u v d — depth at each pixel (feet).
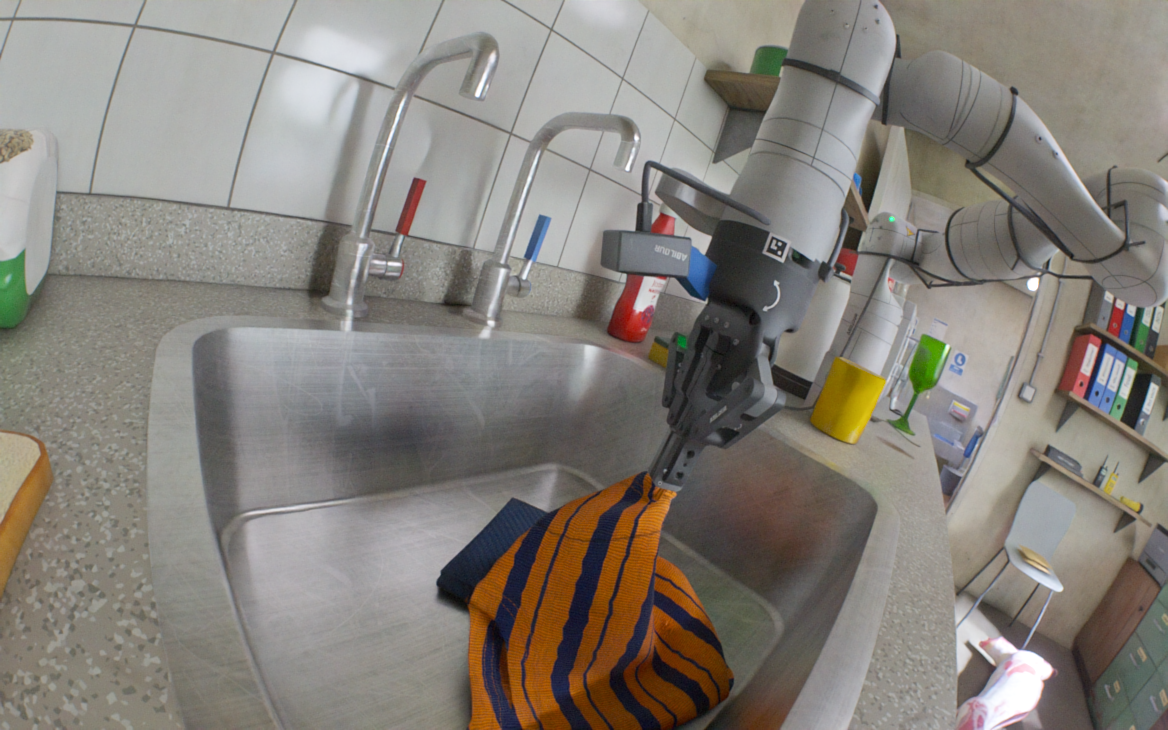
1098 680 2.845
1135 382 4.082
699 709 0.882
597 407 1.958
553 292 2.189
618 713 0.838
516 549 0.982
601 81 1.867
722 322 0.940
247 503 1.005
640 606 0.904
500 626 0.890
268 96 0.978
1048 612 4.949
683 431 0.935
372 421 1.270
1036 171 0.646
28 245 0.371
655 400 1.810
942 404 14.425
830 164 0.771
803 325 2.411
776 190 0.793
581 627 0.893
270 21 0.855
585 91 1.834
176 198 0.893
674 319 3.105
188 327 0.762
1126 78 1.898
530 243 1.753
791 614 1.323
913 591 0.739
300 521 1.098
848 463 1.500
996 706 2.769
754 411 0.799
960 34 3.670
